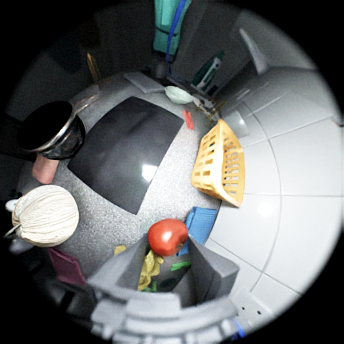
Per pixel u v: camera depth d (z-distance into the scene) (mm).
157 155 115
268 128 71
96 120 83
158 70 103
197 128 175
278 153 52
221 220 141
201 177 104
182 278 87
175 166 134
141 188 100
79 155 62
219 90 390
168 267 90
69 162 52
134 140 104
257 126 103
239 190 112
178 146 142
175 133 133
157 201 114
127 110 103
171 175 129
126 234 83
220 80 288
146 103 120
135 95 122
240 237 74
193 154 154
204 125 193
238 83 155
